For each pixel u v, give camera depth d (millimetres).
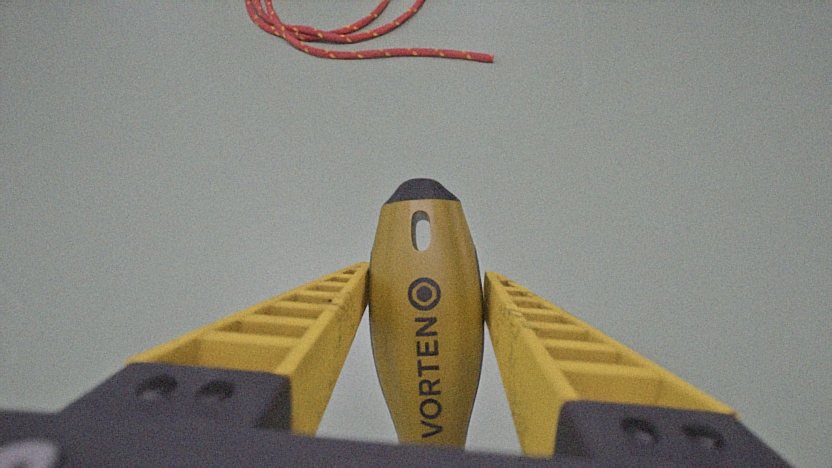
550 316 95
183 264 375
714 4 536
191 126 451
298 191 410
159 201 406
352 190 410
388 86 475
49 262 377
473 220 393
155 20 534
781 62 486
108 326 349
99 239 388
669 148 429
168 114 459
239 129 448
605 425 51
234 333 71
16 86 482
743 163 420
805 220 389
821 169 415
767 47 498
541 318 96
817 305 351
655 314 349
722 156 424
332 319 82
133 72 490
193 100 468
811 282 360
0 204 407
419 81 478
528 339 78
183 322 350
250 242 385
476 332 117
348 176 418
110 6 548
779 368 328
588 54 496
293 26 504
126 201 407
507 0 545
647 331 342
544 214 395
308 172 421
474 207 399
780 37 506
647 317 348
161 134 446
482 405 318
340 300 94
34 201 408
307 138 441
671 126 443
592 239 382
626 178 413
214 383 53
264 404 51
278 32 509
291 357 63
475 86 473
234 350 69
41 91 478
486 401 319
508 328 94
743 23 518
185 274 371
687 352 334
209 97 470
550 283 363
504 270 369
